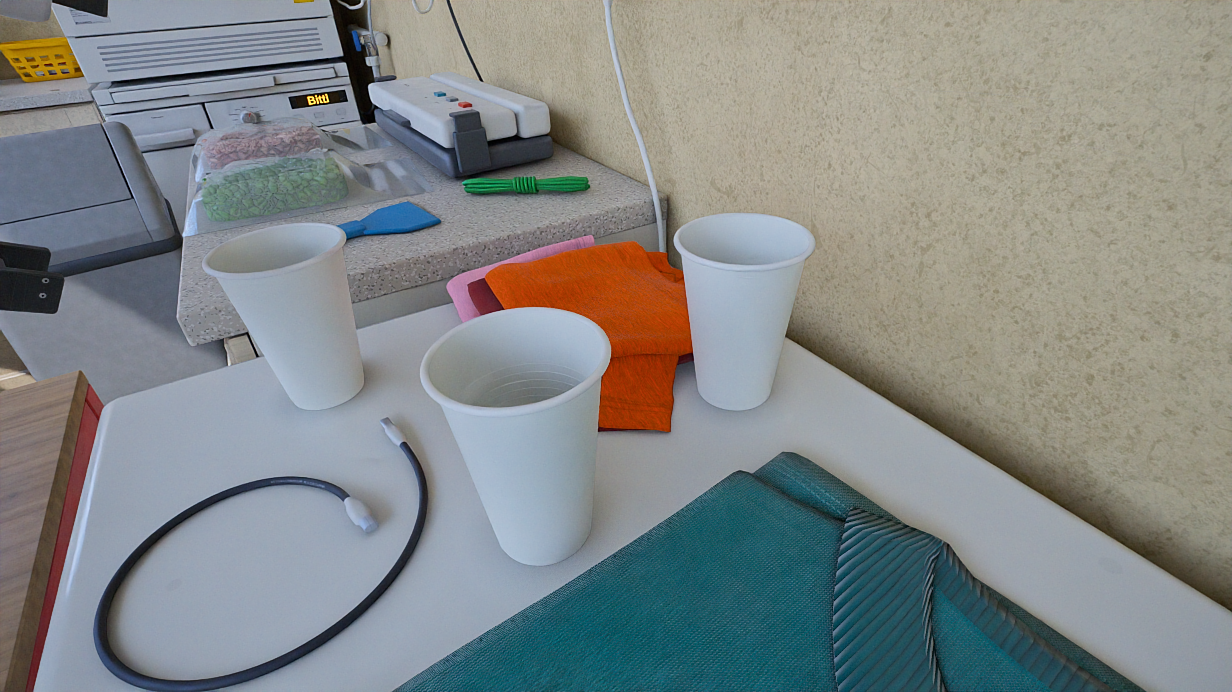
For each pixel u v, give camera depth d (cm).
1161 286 31.0
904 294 44.7
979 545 30.1
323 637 27.1
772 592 27.2
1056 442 38.2
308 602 29.1
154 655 27.2
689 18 56.0
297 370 39.5
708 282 34.5
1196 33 27.1
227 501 35.0
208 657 27.0
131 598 29.8
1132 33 29.0
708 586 27.3
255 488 35.6
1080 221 33.3
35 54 170.0
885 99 41.3
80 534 33.5
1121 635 26.0
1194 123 28.0
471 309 50.6
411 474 36.2
